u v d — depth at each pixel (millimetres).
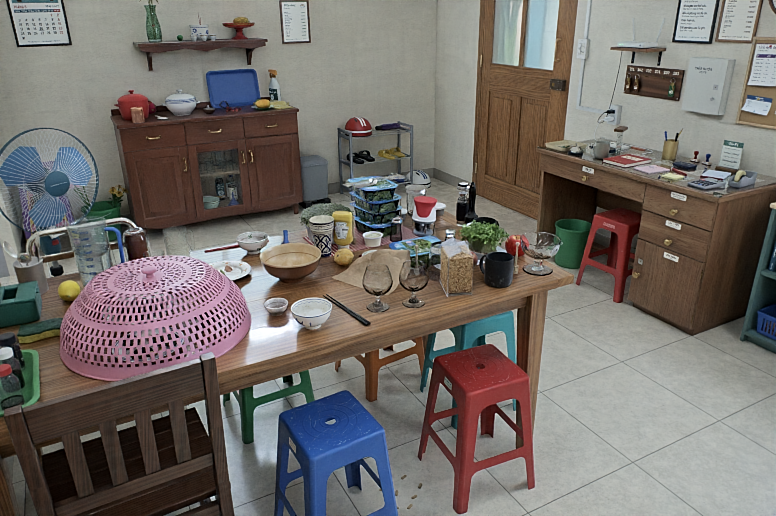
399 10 5174
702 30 3212
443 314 1764
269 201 4733
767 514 1993
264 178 4650
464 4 4975
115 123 4091
